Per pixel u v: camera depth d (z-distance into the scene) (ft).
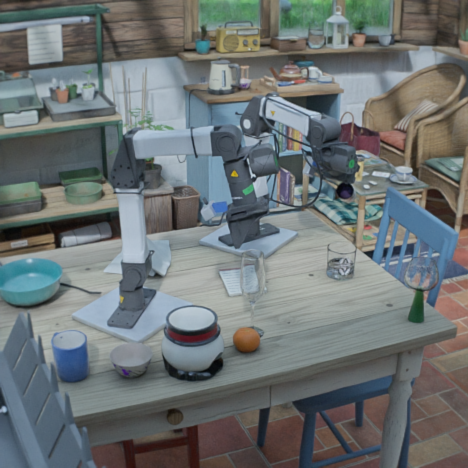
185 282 6.579
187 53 13.502
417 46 15.151
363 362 5.912
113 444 8.162
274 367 5.352
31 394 3.378
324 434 8.422
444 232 6.442
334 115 14.094
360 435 8.402
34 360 3.471
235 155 5.228
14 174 13.244
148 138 5.280
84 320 5.842
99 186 12.854
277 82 14.053
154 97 13.785
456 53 14.538
